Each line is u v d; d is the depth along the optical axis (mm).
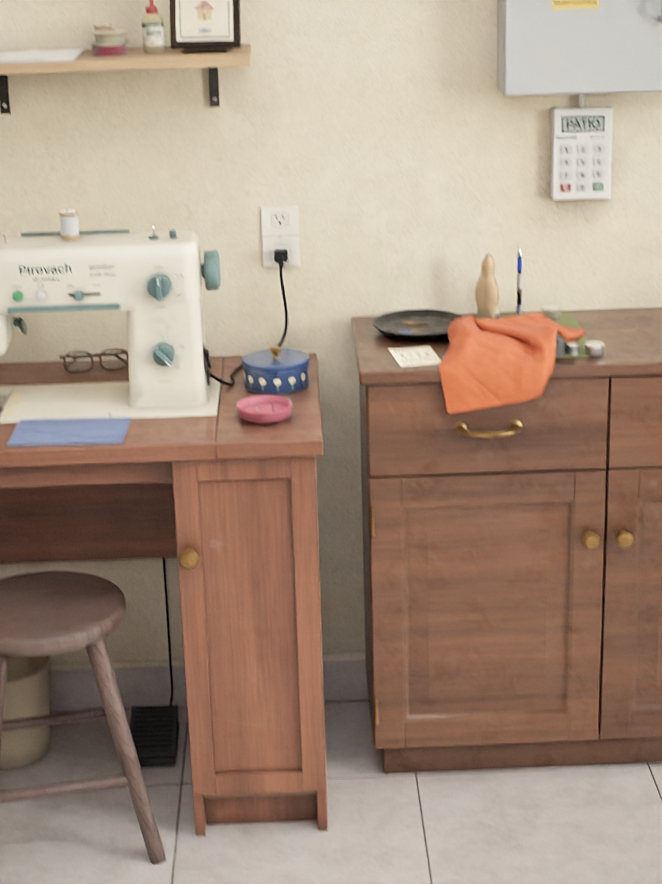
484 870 2958
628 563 3079
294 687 2975
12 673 3420
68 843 3069
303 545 2876
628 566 3081
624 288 3268
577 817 3107
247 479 2833
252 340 3278
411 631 3118
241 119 3136
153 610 3463
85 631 2862
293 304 3257
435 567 3070
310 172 3173
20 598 2994
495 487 3021
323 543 3425
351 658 3507
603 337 3093
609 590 3095
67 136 3135
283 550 2887
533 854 2999
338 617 3482
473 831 3074
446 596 3090
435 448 2992
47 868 2996
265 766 3026
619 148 3177
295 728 3002
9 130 3128
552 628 3122
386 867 2974
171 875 2969
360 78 3118
